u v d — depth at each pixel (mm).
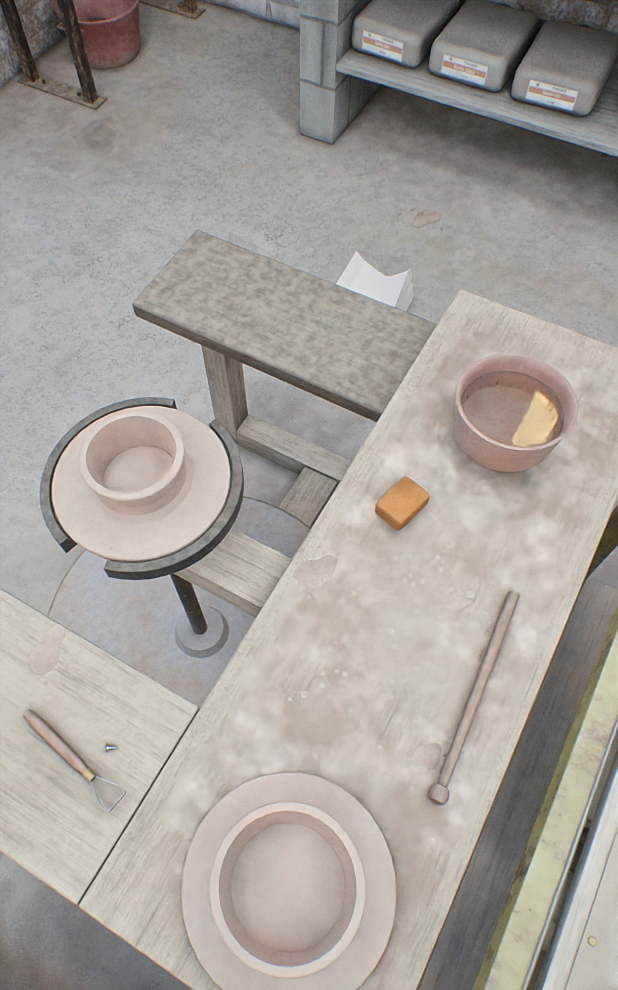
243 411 1960
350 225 2452
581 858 806
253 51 2958
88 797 870
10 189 2587
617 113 2228
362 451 1096
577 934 757
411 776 872
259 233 2445
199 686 1512
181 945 794
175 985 1429
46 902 1504
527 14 2306
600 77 2146
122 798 868
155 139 2701
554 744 1418
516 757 1409
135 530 937
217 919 736
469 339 1195
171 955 790
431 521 1036
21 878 1527
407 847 835
